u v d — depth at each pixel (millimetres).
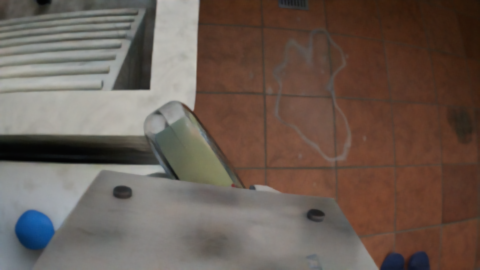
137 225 88
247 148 1160
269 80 1201
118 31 428
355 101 1236
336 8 1279
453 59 1342
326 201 122
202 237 89
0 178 260
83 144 326
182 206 103
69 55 350
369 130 1229
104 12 474
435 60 1322
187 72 265
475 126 1317
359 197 1192
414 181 1231
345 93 1235
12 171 263
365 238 1175
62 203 267
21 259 254
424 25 1342
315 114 1207
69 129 247
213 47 1189
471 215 1256
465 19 1395
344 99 1231
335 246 94
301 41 1238
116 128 252
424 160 1249
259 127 1175
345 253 91
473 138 1304
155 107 258
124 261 73
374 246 1176
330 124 1210
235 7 1221
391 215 1200
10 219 257
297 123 1194
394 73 1278
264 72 1203
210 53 1185
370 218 1188
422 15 1348
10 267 250
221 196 114
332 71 1239
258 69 1200
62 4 497
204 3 1208
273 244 91
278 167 1167
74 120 248
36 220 247
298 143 1185
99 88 309
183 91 263
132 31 430
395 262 1155
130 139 281
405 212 1209
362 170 1206
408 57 1300
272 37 1224
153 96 259
